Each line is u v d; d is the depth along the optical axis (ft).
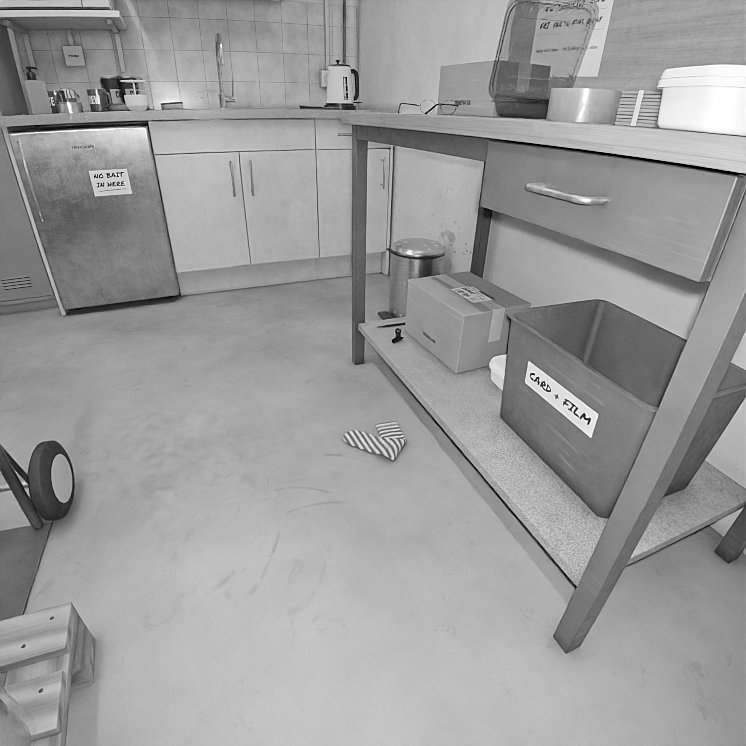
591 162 1.887
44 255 6.583
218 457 4.282
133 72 7.335
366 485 4.006
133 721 2.357
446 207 6.621
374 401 5.152
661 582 3.165
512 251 5.421
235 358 5.961
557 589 3.131
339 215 8.040
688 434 1.821
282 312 7.306
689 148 1.455
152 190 6.616
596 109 2.181
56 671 2.223
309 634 2.837
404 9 6.632
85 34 6.827
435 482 4.052
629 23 3.419
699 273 1.546
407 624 2.907
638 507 2.044
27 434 4.492
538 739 2.327
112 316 7.088
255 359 5.947
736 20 2.715
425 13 6.138
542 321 3.611
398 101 7.375
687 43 3.045
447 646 2.782
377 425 4.726
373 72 8.041
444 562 3.326
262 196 7.386
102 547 3.354
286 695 2.516
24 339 6.352
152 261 7.113
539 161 2.169
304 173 7.454
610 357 3.730
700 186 1.482
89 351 6.064
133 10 6.909
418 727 2.385
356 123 4.138
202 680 2.568
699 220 1.509
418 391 4.253
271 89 8.261
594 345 3.880
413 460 4.302
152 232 6.903
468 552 3.405
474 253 5.789
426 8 6.090
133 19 6.969
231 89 8.018
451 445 4.502
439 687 2.569
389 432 4.618
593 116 2.198
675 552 3.391
